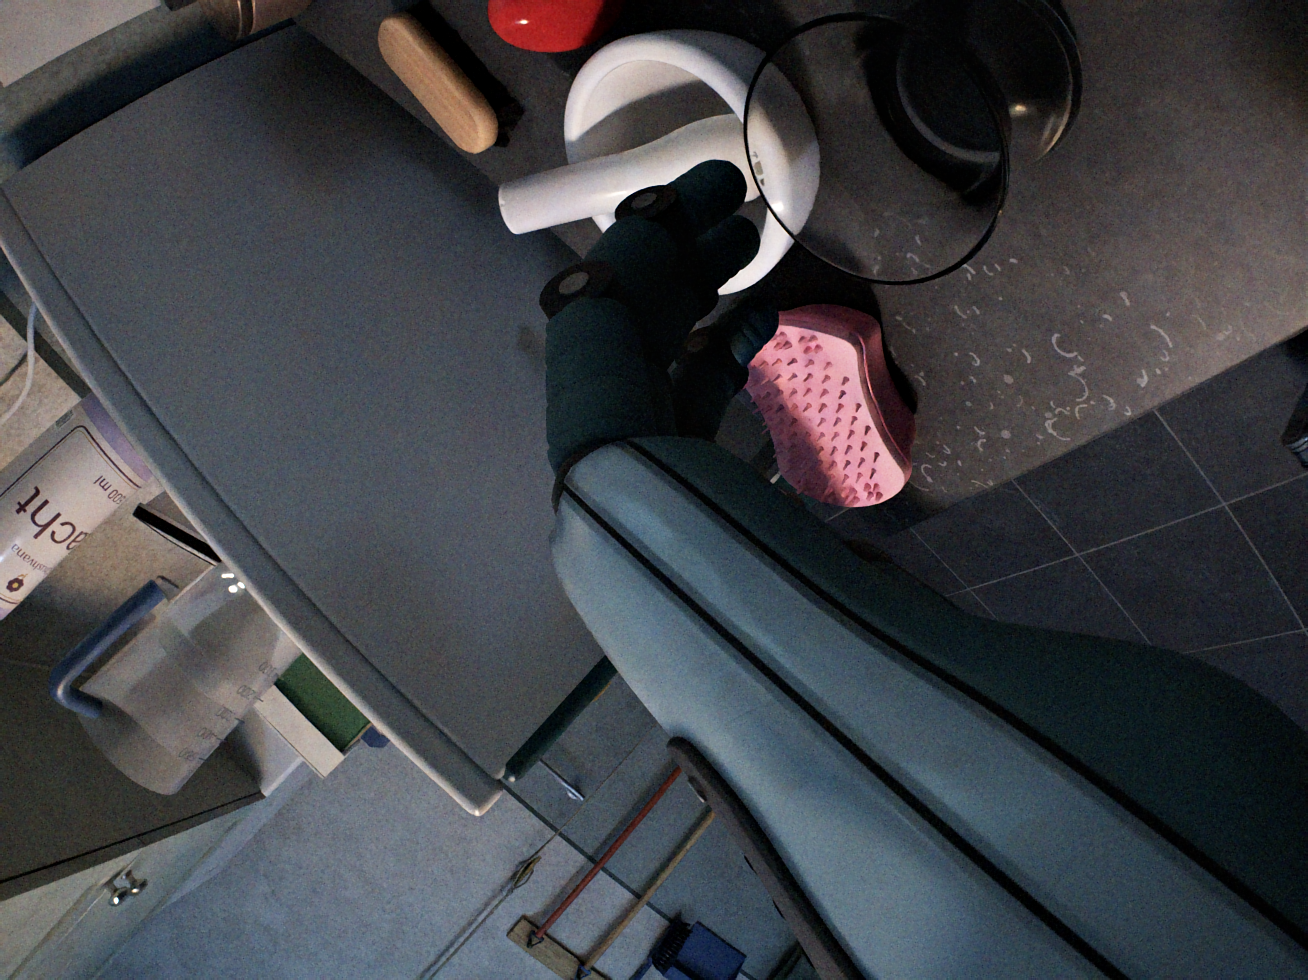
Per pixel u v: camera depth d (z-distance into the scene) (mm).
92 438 319
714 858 1971
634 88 216
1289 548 990
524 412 355
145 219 315
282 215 345
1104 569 1380
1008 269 205
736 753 51
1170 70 127
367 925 1597
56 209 297
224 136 348
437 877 1708
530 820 1845
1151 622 1372
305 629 286
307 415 317
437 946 1638
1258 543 1038
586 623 68
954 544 1690
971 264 214
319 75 385
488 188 395
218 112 352
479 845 1776
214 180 337
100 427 322
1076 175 167
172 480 284
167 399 294
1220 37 112
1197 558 1170
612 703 2036
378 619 299
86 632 822
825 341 235
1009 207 189
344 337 336
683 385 129
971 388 252
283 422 311
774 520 57
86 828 562
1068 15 135
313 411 318
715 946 1871
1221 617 1209
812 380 254
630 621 60
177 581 989
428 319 354
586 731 1983
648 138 239
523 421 354
